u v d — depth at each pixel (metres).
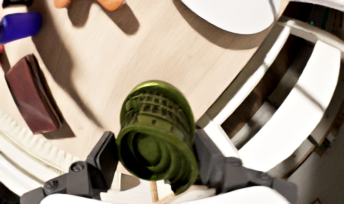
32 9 0.053
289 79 1.065
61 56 0.106
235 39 0.140
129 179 0.570
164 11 0.110
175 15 0.115
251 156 0.183
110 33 0.111
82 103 0.145
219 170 0.065
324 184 0.448
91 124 0.165
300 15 0.736
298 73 0.964
